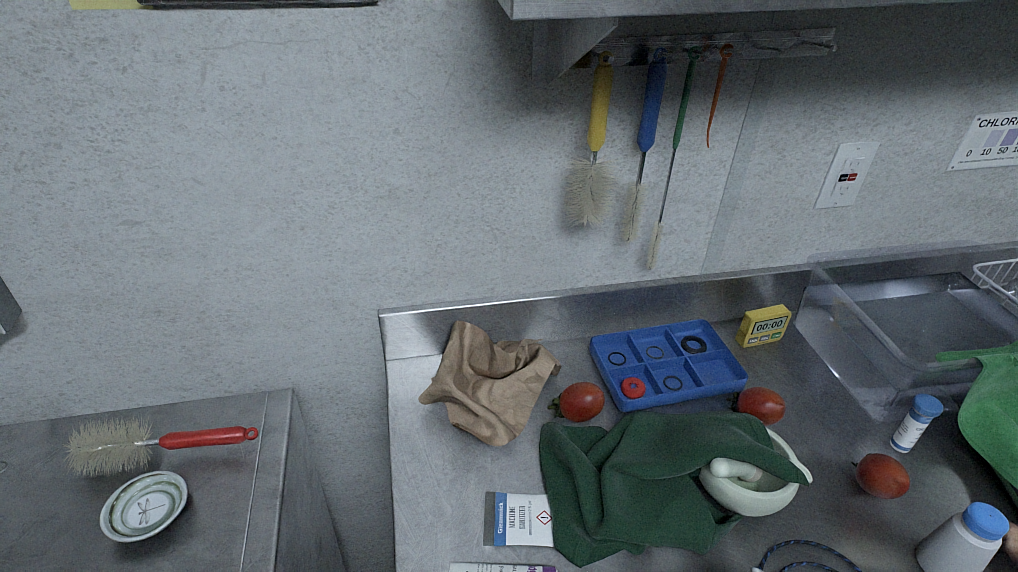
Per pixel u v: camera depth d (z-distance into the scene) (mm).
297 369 1006
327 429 1110
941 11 832
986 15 850
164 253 830
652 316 1063
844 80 868
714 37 787
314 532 1007
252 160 773
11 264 799
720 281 1041
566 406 882
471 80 764
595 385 886
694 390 935
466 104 781
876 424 928
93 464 820
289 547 821
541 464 844
